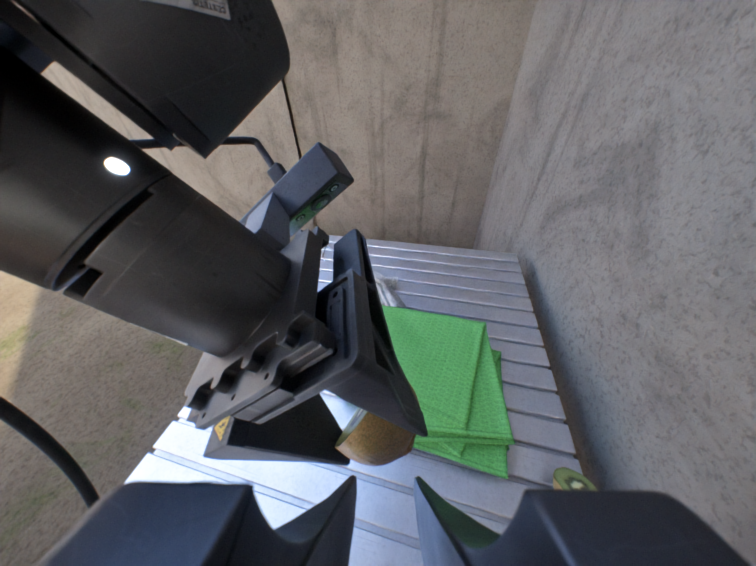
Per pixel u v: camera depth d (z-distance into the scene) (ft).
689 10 1.216
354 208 6.691
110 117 6.519
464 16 3.981
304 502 1.273
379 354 0.386
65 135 0.225
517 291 2.301
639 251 1.337
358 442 0.417
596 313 1.608
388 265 2.675
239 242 0.328
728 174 0.967
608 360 1.457
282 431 0.433
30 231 0.214
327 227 7.306
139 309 0.275
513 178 3.772
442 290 2.351
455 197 5.875
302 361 0.287
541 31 3.335
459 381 1.460
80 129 0.236
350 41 4.503
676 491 1.008
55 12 0.187
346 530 0.307
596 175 1.786
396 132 5.281
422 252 2.858
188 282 0.281
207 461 1.391
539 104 3.078
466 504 1.216
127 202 0.248
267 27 0.269
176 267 0.273
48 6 0.184
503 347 1.863
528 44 3.859
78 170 0.225
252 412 0.316
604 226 1.636
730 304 0.909
